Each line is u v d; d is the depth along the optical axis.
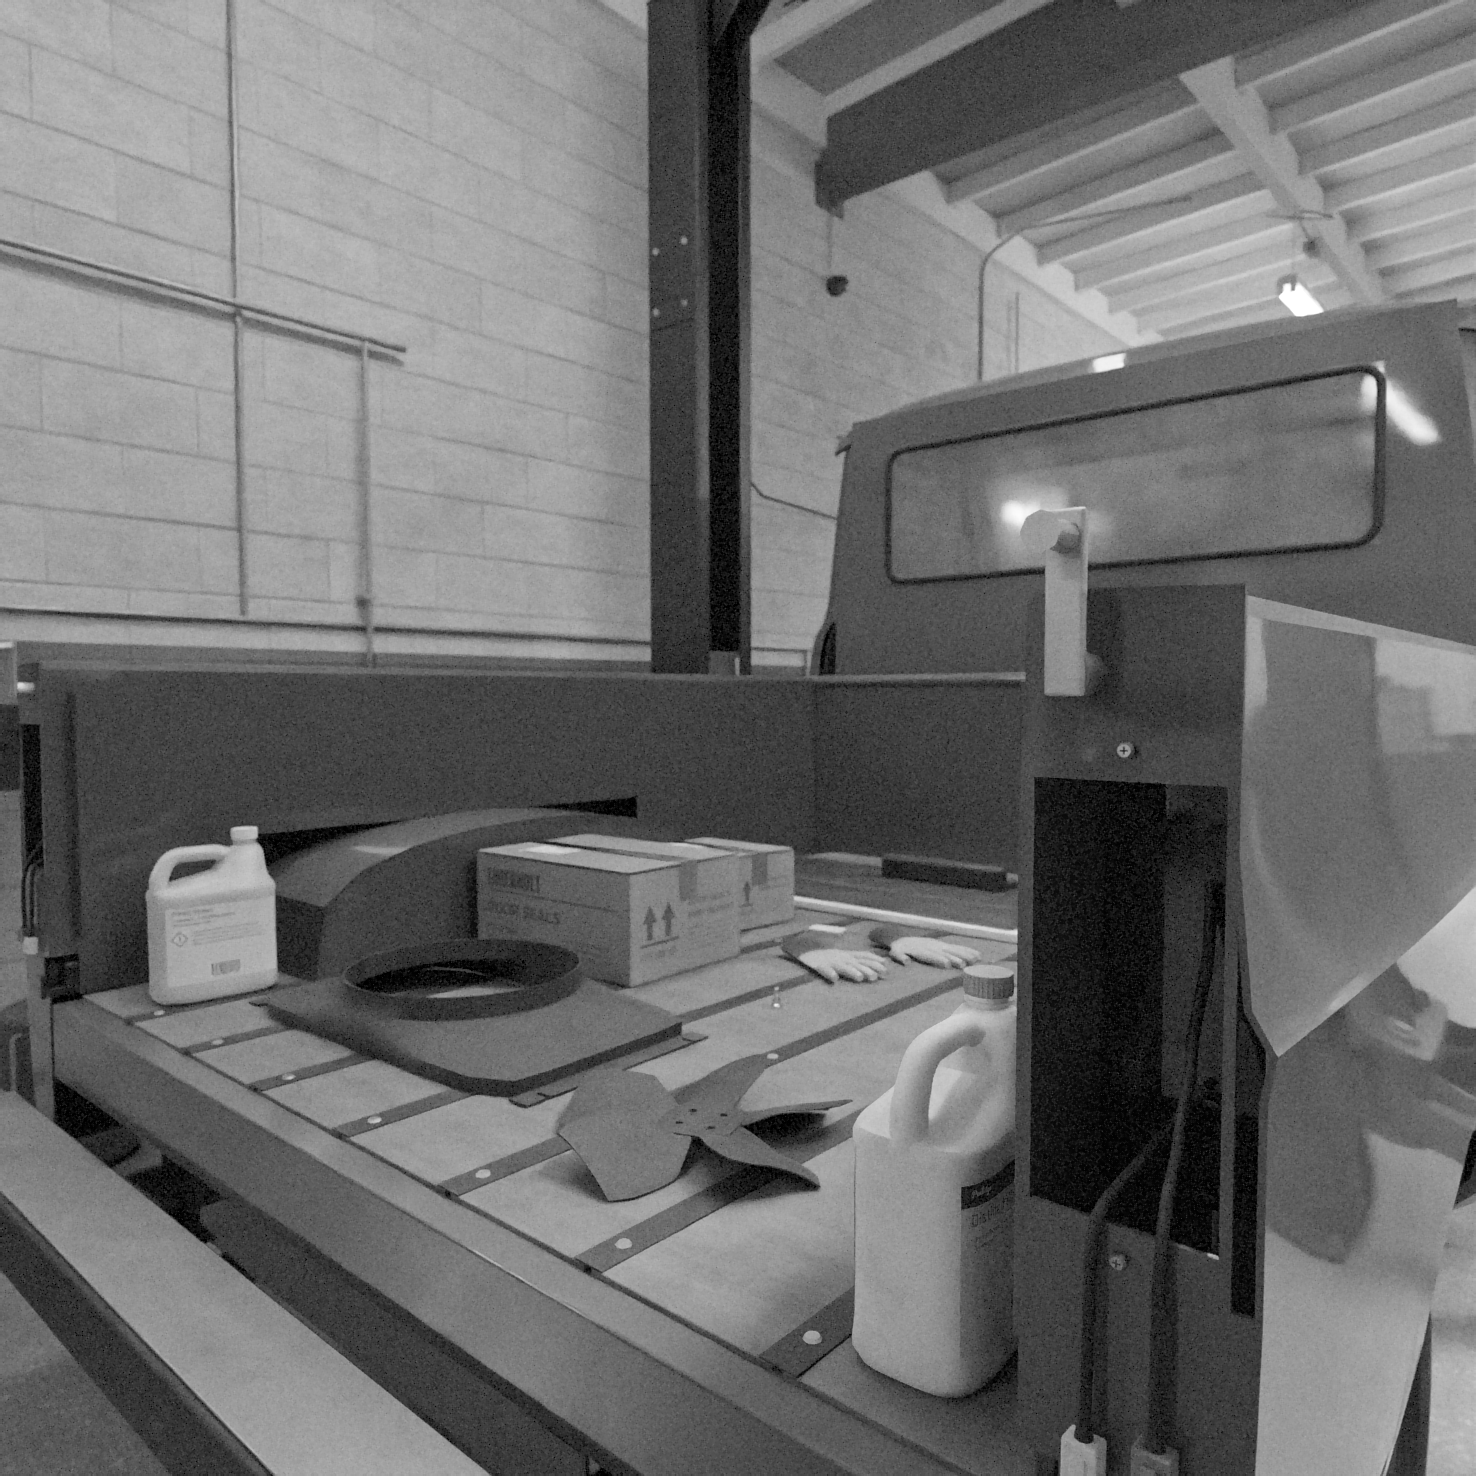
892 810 3.134
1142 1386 0.564
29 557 2.841
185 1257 1.242
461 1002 1.465
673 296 3.768
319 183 3.415
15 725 2.516
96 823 1.798
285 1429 0.950
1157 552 5.544
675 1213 1.026
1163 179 6.065
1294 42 5.035
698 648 3.765
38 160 2.830
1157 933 0.655
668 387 3.809
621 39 4.363
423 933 2.023
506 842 2.162
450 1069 1.363
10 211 2.786
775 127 5.116
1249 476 11.008
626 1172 1.079
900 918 2.312
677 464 3.793
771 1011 1.687
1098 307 7.913
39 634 2.864
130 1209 1.358
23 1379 2.052
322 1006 1.586
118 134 2.973
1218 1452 0.539
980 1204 0.751
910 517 6.126
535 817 2.228
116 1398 1.117
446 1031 1.434
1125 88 4.492
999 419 2.945
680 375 3.768
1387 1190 0.723
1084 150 5.719
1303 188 6.178
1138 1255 0.563
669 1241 0.977
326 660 3.480
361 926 1.926
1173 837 0.647
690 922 1.931
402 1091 1.349
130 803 1.837
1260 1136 0.521
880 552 3.218
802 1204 1.047
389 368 3.619
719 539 4.057
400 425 3.657
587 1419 0.874
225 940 1.755
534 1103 1.299
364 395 3.499
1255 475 11.165
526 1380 0.927
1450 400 2.260
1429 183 6.500
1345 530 14.327
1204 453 9.931
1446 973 0.878
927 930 2.265
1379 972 0.666
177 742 1.892
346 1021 1.519
